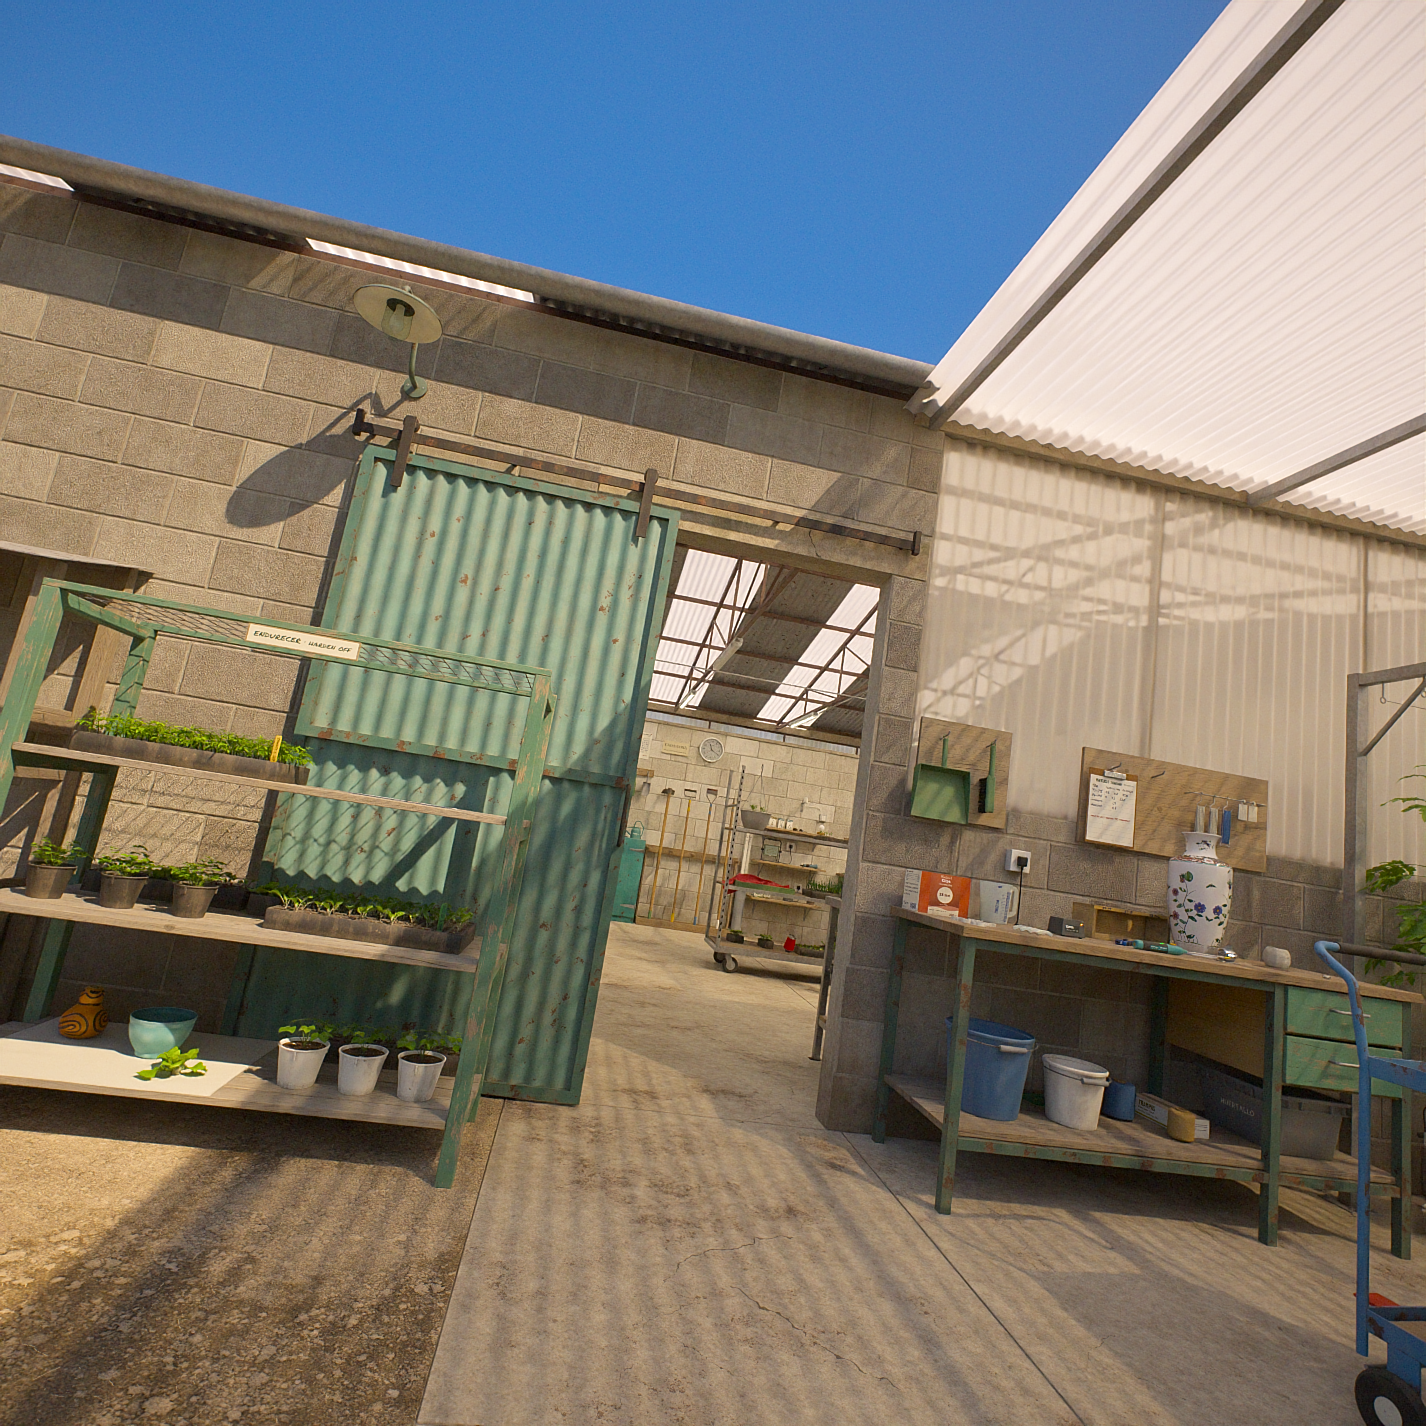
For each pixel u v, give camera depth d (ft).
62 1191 5.722
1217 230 7.338
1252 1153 8.652
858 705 39.048
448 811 7.103
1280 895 11.022
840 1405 4.769
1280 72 5.872
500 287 10.559
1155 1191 9.251
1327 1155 8.822
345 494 9.765
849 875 10.358
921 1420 4.750
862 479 10.932
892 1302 5.993
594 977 9.208
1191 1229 8.297
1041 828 10.593
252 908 7.655
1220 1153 8.463
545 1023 9.082
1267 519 12.091
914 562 10.856
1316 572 12.037
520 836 7.270
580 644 9.838
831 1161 8.598
